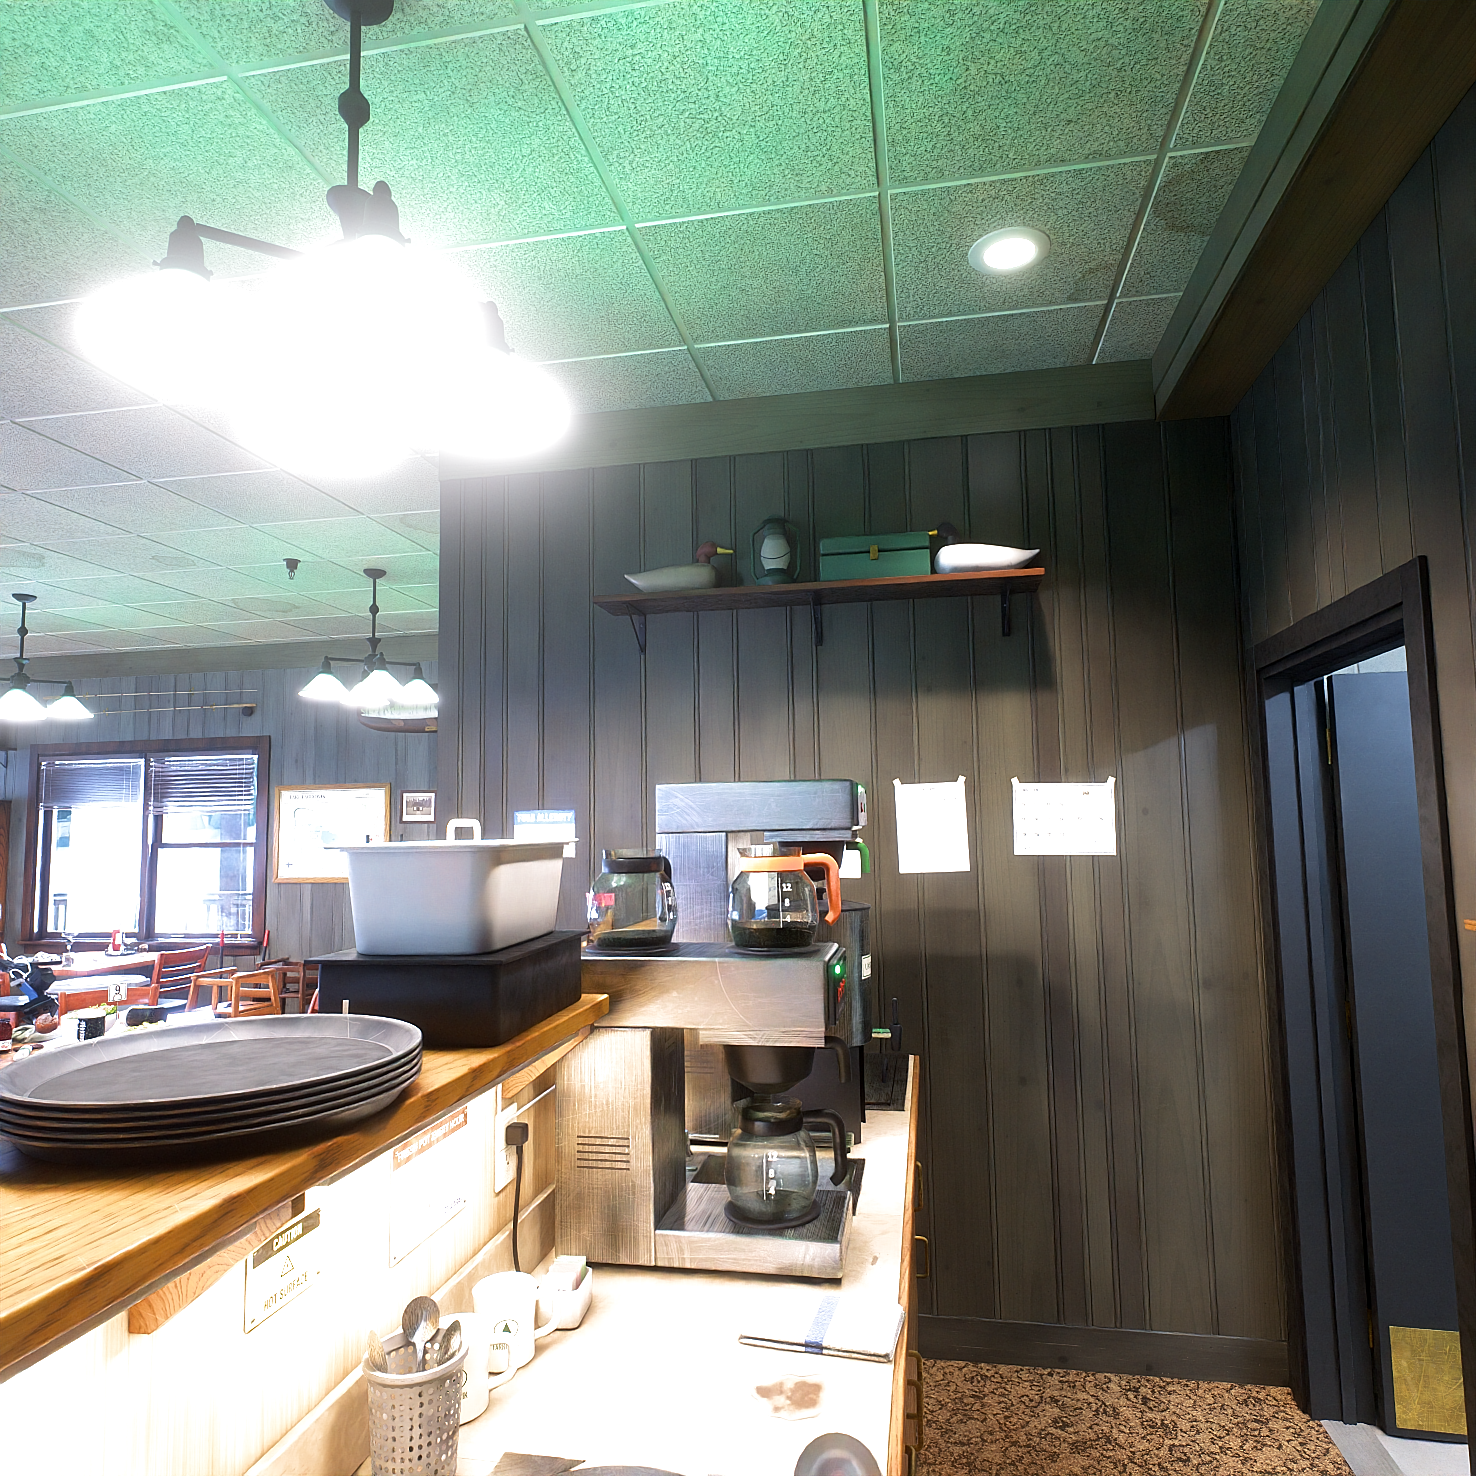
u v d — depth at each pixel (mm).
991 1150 2967
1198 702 2968
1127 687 3010
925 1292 2966
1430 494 1855
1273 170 2015
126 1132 755
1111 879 2970
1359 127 1772
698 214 2329
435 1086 1003
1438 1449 2481
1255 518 2824
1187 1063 2888
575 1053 1607
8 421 3406
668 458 3343
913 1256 2689
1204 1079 2876
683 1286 1514
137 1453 815
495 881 1228
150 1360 831
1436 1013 1865
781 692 3208
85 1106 755
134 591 5778
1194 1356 2810
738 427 3306
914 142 2087
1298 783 2750
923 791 3094
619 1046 1594
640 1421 1169
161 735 7536
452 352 1526
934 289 2662
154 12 1726
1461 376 1736
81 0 1699
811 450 3260
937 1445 2529
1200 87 1945
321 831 7205
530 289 2630
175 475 3937
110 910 7230
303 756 7297
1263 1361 2777
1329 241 2121
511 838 3337
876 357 3043
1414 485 1913
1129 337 2944
